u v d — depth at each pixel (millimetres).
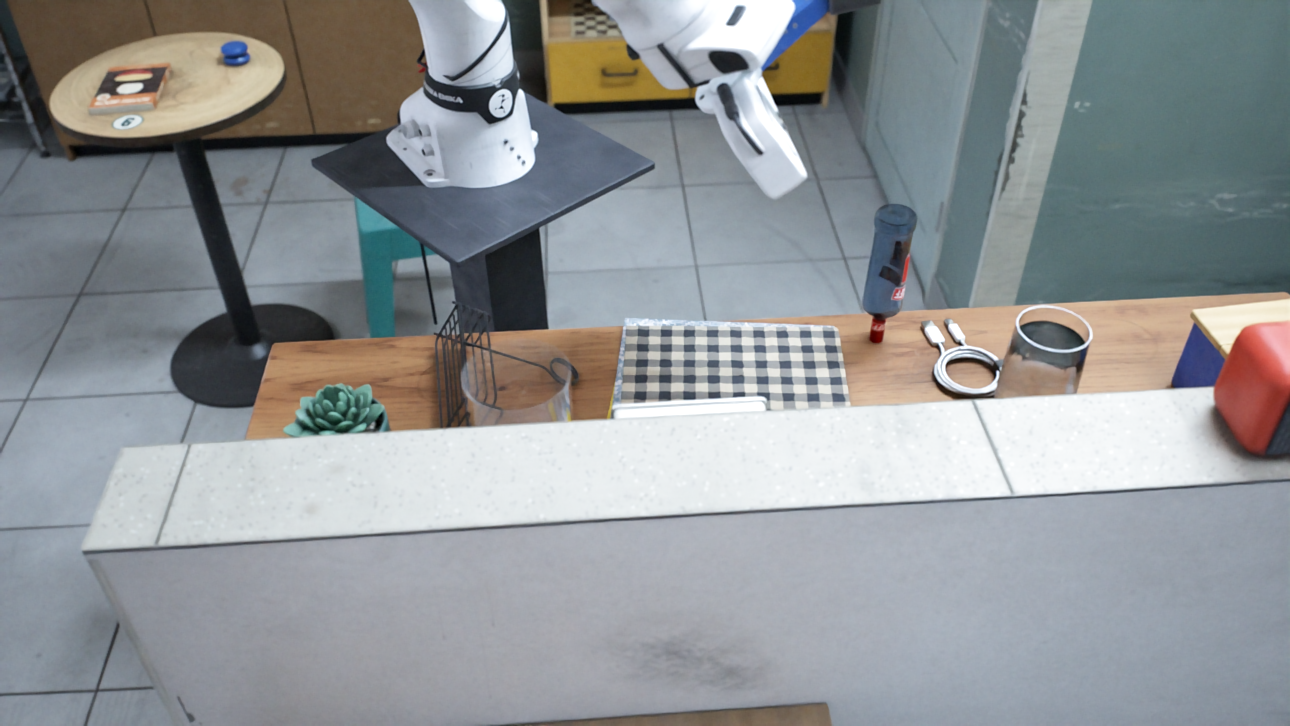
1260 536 847
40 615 2113
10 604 2132
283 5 3105
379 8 3130
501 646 868
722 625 871
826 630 885
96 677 2010
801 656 906
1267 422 789
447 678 890
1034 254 2423
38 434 2487
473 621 844
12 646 2059
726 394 1091
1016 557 841
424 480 808
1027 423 849
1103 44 2108
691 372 1116
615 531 789
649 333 1165
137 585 789
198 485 806
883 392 1098
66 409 2549
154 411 2542
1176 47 2122
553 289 2882
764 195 3217
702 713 943
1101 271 2467
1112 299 2523
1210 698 997
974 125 2422
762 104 902
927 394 1095
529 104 1666
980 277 2452
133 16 3092
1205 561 862
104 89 2162
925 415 856
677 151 3414
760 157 878
